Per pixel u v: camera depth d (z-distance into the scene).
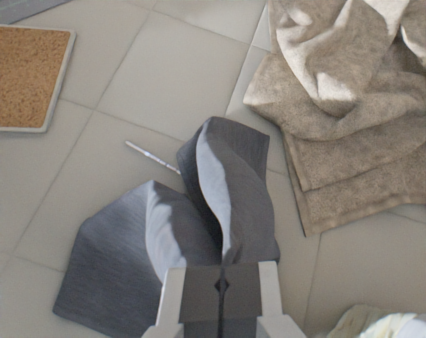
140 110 0.364
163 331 0.087
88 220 0.299
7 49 0.359
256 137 0.365
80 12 0.404
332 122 0.372
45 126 0.335
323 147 0.365
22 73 0.351
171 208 0.226
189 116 0.369
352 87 0.354
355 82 0.370
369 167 0.355
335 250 0.334
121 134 0.350
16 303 0.278
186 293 0.097
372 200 0.352
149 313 0.287
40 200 0.313
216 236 0.258
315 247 0.332
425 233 0.355
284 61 0.399
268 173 0.356
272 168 0.359
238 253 0.116
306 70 0.373
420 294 0.328
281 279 0.315
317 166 0.352
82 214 0.313
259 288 0.099
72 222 0.309
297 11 0.419
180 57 0.399
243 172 0.220
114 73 0.377
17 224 0.302
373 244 0.342
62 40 0.374
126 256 0.298
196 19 0.425
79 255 0.291
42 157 0.329
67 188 0.320
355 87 0.358
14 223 0.302
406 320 0.225
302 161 0.354
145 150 0.347
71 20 0.397
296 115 0.370
